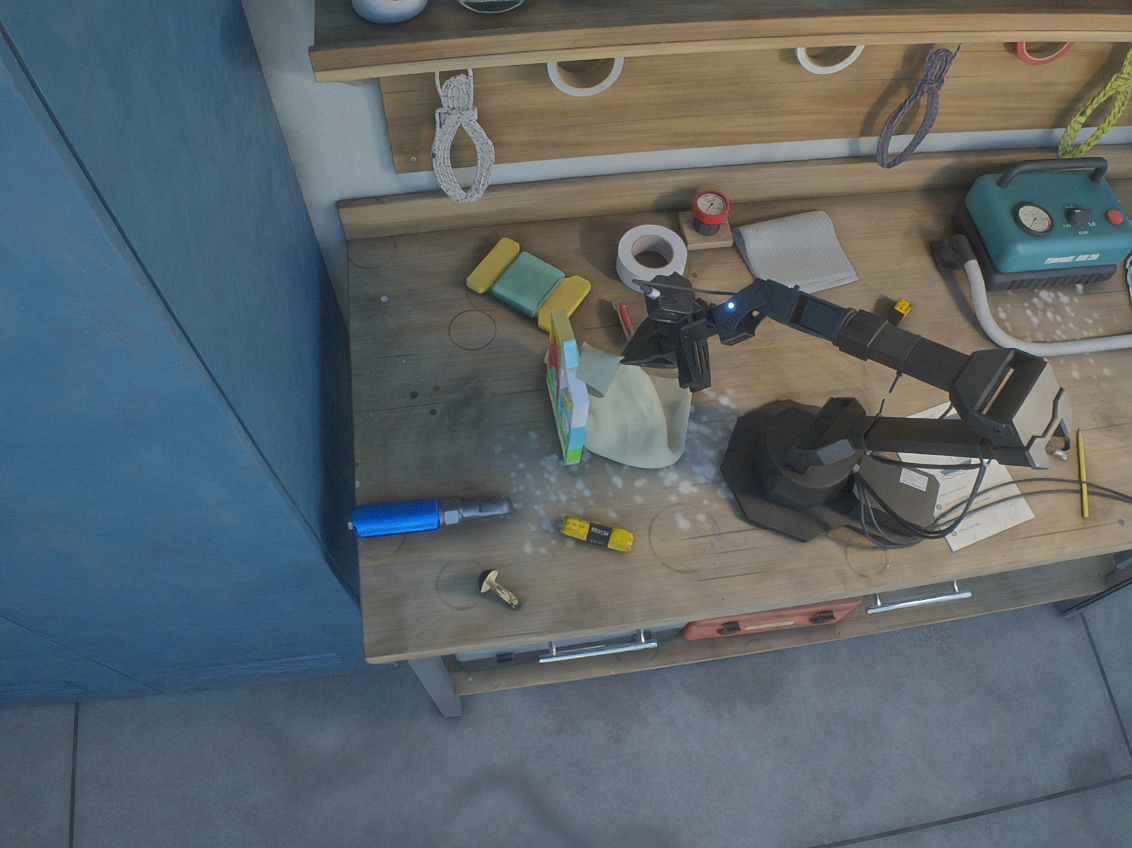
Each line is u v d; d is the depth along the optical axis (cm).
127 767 179.7
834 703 191.5
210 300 77.9
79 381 70.6
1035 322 137.0
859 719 189.9
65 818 173.9
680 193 141.6
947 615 179.4
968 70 124.7
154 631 138.2
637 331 109.2
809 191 145.6
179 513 97.6
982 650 197.7
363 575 114.4
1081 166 131.2
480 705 189.2
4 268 56.7
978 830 179.0
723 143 132.7
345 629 152.1
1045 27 95.4
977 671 195.4
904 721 189.9
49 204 52.3
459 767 183.0
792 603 116.3
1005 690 193.4
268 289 102.1
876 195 148.4
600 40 90.1
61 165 49.7
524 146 127.4
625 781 182.7
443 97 111.8
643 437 120.2
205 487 92.4
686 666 194.6
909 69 123.3
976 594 181.6
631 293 136.8
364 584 113.8
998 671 195.5
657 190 140.2
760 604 114.4
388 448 123.1
